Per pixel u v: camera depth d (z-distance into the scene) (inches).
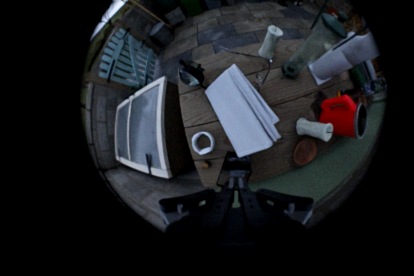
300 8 55.20
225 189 2.61
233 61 11.83
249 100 8.16
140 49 37.14
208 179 9.43
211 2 53.76
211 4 55.95
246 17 55.35
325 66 7.72
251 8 57.56
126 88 27.74
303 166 9.12
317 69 9.25
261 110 7.76
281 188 7.07
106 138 11.82
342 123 5.10
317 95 9.87
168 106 17.00
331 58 6.40
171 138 15.00
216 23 56.62
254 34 51.41
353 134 3.62
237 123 8.15
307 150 8.64
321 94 9.81
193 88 11.74
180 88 11.97
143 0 24.88
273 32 7.12
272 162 9.17
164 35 48.16
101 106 12.56
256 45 11.97
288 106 10.15
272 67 11.17
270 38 7.97
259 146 6.77
